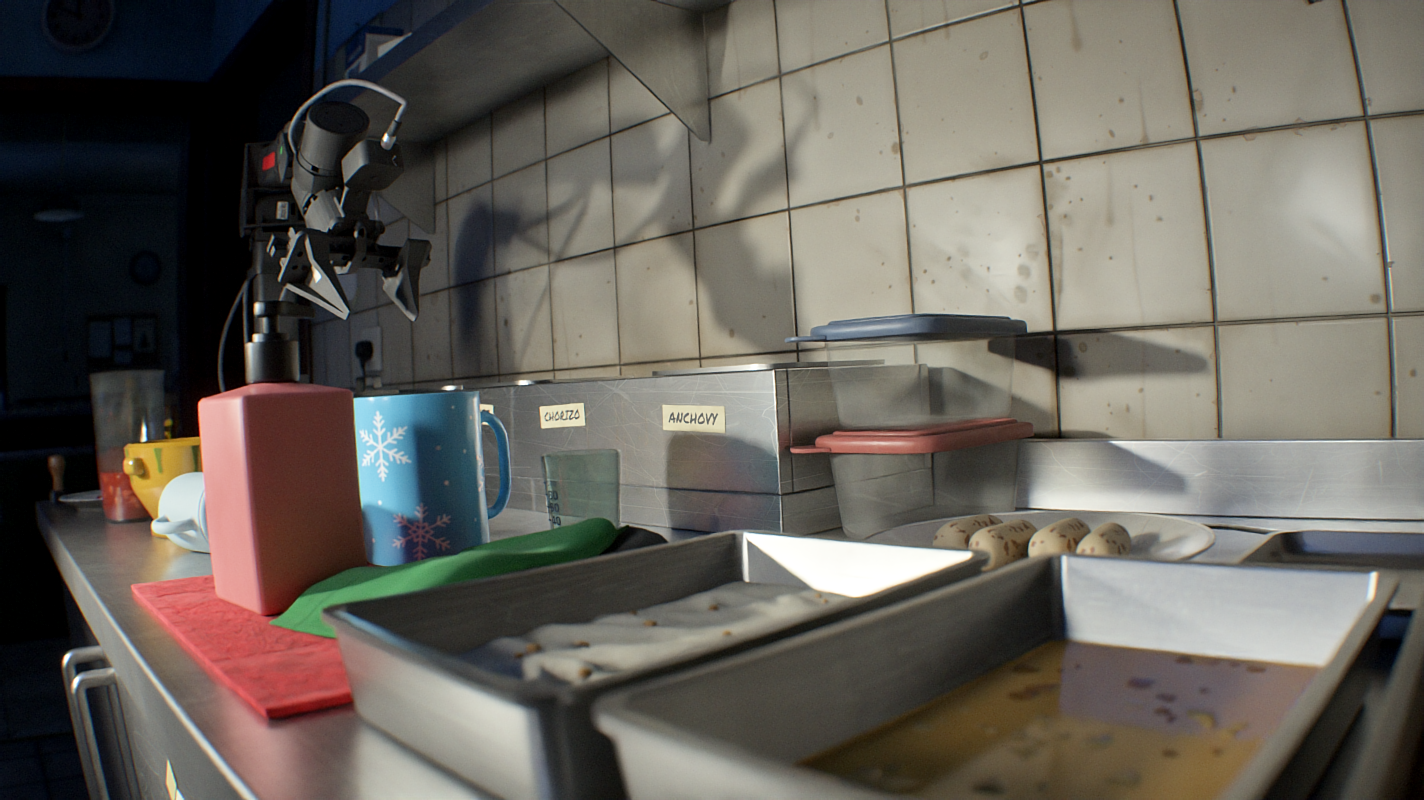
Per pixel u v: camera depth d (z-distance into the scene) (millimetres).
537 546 527
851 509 796
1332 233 618
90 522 975
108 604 542
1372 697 278
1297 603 305
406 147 1543
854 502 799
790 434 747
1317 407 638
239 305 2842
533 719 249
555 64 1235
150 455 818
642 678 265
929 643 324
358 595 491
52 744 2391
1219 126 677
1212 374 702
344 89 1236
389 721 323
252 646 440
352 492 549
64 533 879
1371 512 589
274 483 509
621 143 1215
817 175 987
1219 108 675
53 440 4183
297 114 837
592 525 542
